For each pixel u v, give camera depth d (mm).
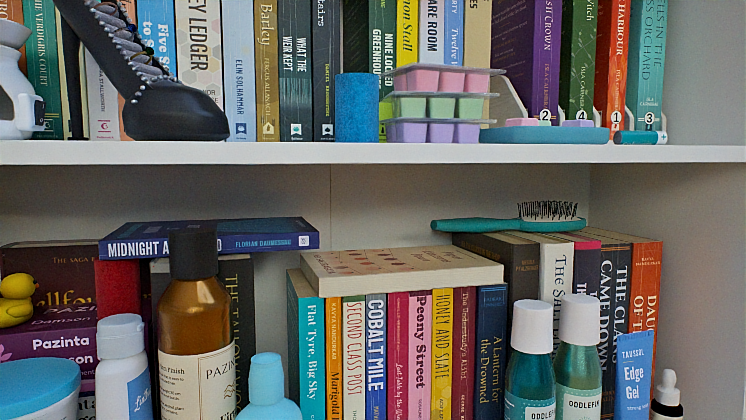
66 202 553
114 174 563
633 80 578
